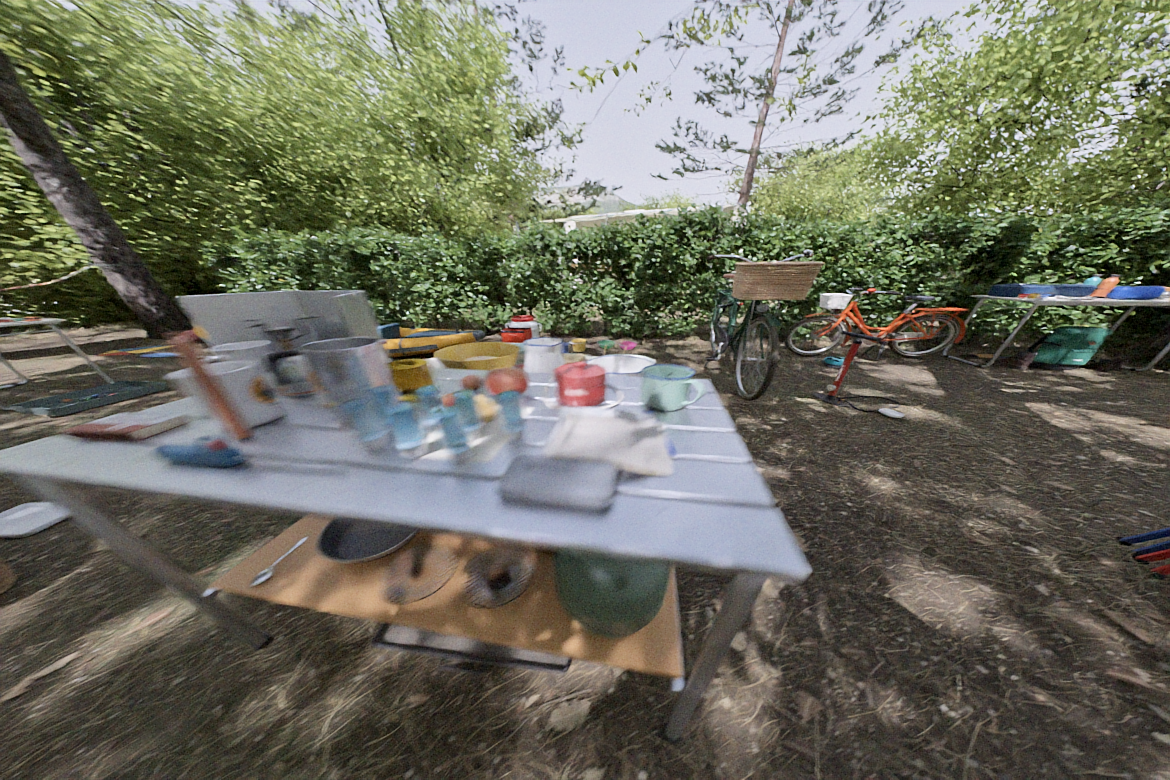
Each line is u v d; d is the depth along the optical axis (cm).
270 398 52.8
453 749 61.2
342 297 55.9
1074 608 84.5
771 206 1061.5
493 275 402.5
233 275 433.9
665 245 327.6
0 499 131.7
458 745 61.5
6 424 198.3
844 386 238.1
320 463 39.1
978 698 67.2
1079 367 274.2
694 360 311.0
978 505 120.2
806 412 198.5
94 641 80.2
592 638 55.8
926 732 62.2
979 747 60.4
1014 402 208.0
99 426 48.4
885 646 76.6
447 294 407.4
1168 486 128.6
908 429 176.4
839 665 73.0
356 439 46.8
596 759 59.5
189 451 39.9
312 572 68.8
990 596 87.7
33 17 344.5
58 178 359.2
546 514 32.0
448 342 319.4
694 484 36.0
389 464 40.6
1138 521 112.3
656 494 34.9
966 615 83.0
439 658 75.6
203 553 104.9
